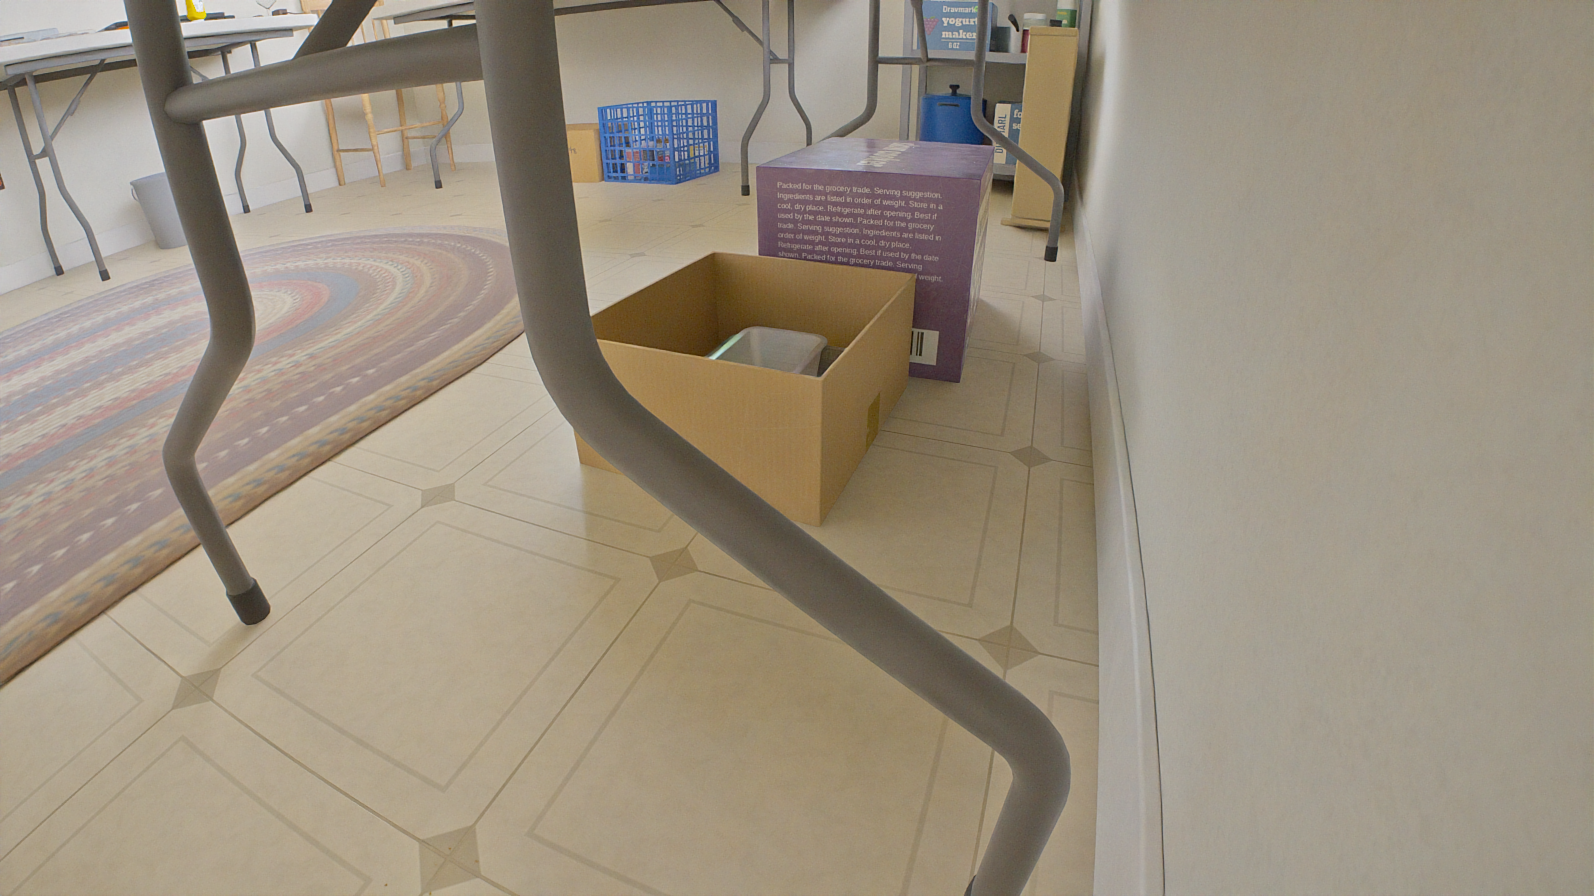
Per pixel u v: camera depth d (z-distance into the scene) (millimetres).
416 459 768
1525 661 102
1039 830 263
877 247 879
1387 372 179
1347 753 161
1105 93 1345
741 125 2783
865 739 449
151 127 2087
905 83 2144
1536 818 87
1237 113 369
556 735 449
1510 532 114
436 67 196
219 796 379
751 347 904
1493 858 95
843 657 515
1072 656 508
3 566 550
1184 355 448
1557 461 103
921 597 572
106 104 1902
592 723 459
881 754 438
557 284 219
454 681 486
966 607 560
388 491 709
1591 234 96
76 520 631
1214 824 238
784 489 653
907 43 2079
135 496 678
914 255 868
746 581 592
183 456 425
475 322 1155
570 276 221
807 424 606
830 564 244
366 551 618
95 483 700
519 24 178
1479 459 129
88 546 591
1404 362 169
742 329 990
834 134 1527
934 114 2219
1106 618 505
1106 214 1086
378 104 3082
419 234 1817
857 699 480
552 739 446
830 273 892
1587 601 89
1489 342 130
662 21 2672
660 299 846
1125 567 474
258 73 225
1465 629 123
